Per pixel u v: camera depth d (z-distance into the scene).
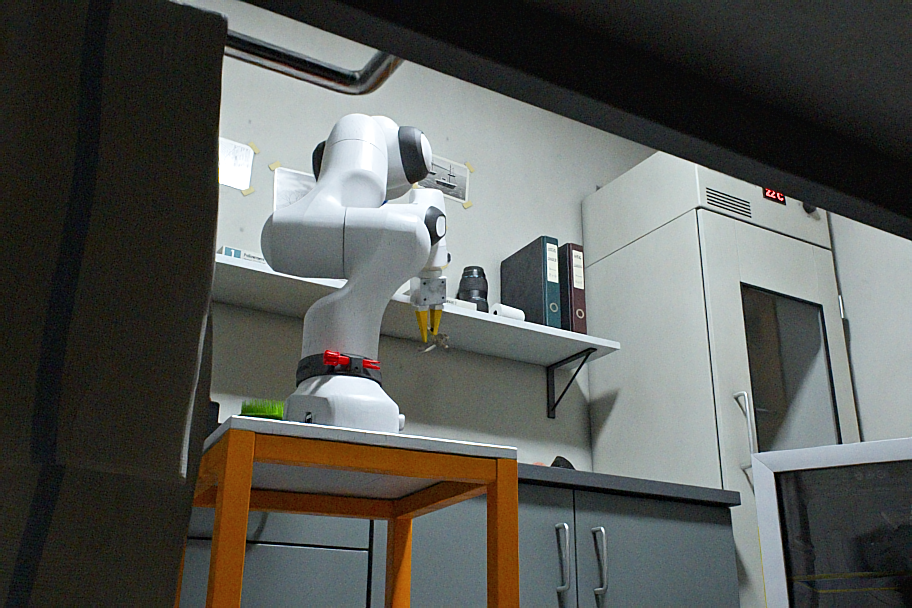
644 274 2.749
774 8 0.515
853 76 0.573
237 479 1.088
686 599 2.067
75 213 0.419
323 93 2.692
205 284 0.442
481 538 1.843
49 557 0.391
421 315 2.226
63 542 0.395
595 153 3.216
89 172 0.427
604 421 2.770
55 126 0.432
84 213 0.420
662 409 2.571
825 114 0.612
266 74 2.610
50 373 0.390
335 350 1.351
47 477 0.400
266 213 2.473
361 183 1.521
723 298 2.537
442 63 0.484
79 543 0.397
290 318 2.414
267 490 1.452
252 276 2.173
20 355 0.392
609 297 2.867
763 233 2.719
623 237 2.868
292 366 2.375
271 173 2.519
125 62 0.454
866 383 2.761
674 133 0.546
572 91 0.508
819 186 0.606
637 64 0.543
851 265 2.889
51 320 0.399
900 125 0.624
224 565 1.051
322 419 1.253
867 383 2.758
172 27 0.473
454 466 1.222
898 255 2.756
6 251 0.401
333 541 1.681
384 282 1.417
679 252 2.639
